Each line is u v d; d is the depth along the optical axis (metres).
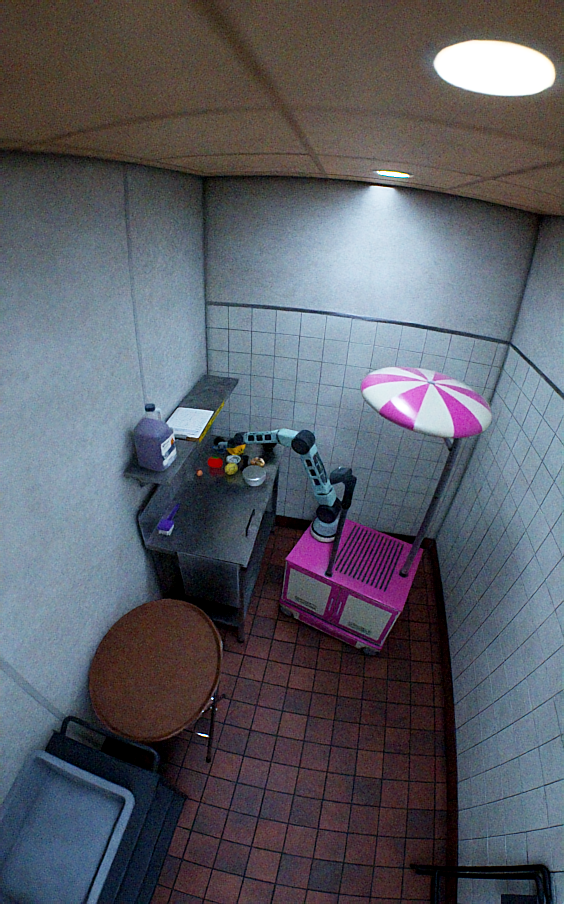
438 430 1.295
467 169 0.903
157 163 1.264
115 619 1.692
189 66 0.370
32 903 0.563
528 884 0.653
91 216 1.088
